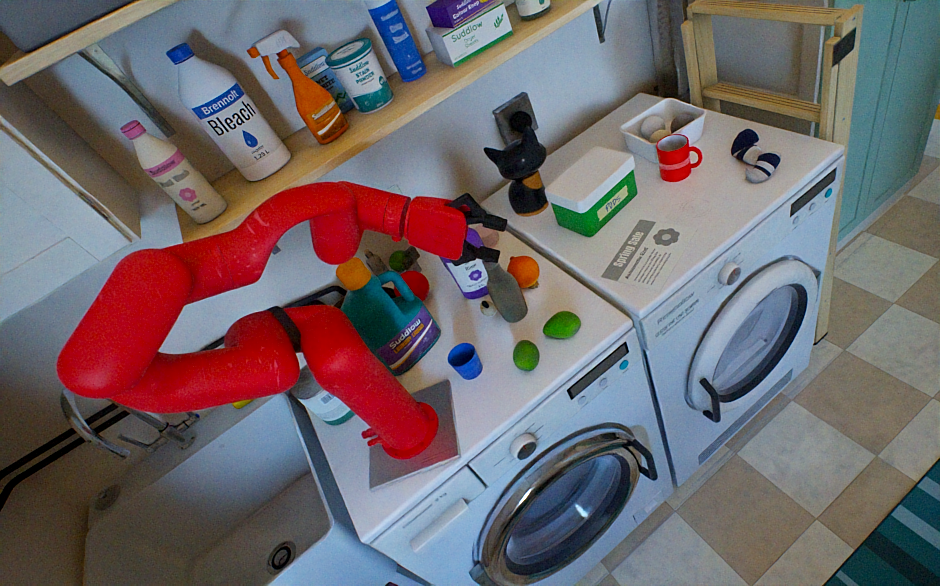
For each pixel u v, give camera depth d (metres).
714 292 1.195
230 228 1.015
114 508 1.312
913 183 2.324
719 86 1.507
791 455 1.713
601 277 1.172
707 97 1.538
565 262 1.252
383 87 1.141
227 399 0.733
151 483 1.330
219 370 0.717
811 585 1.462
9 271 0.833
